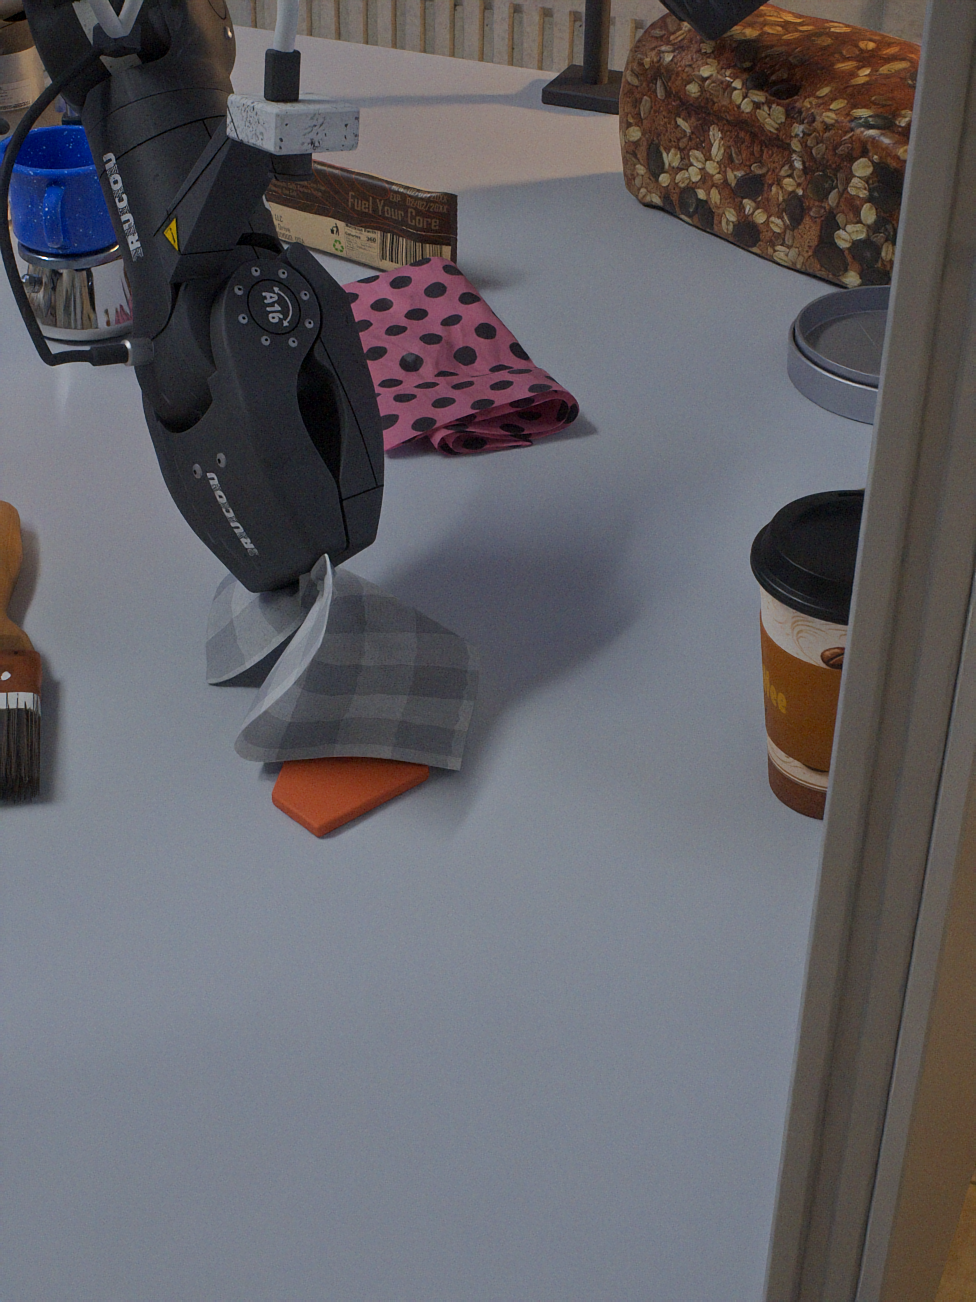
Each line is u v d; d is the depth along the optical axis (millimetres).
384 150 1473
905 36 2121
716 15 1215
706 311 1264
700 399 1169
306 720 909
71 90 905
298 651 864
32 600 990
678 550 1036
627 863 838
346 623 971
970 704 378
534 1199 695
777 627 821
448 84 1588
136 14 869
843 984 426
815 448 1125
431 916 810
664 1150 714
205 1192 695
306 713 914
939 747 385
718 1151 714
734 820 862
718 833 855
